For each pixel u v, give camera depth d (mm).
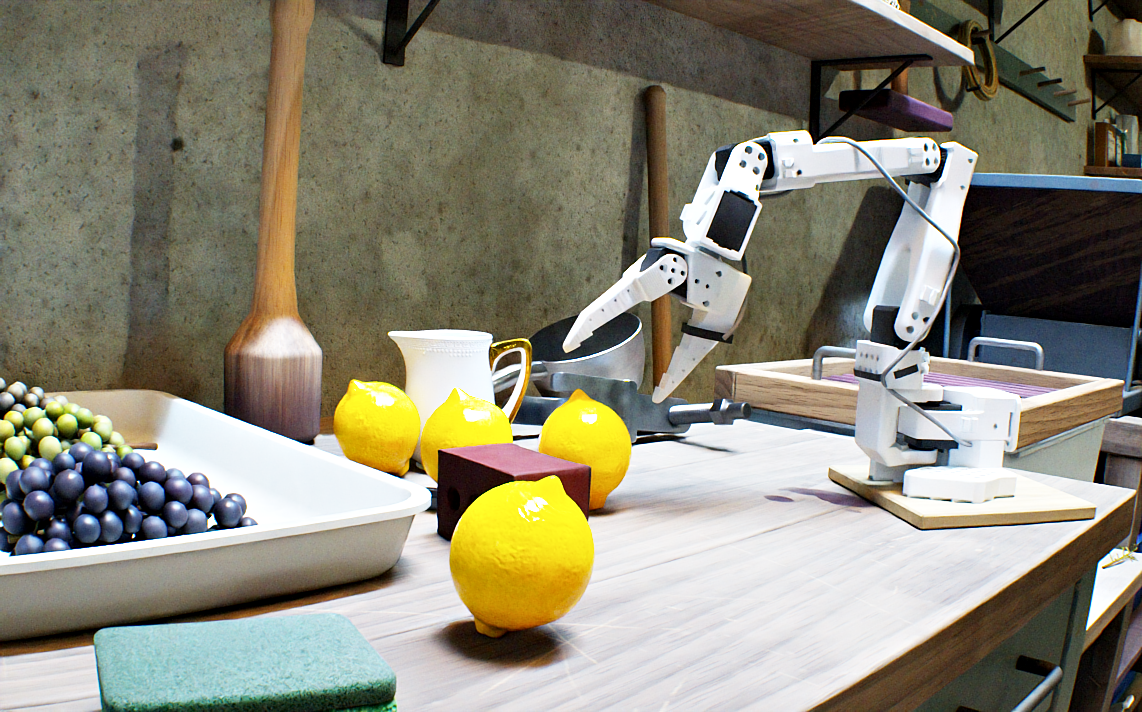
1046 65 2275
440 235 1027
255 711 276
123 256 789
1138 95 2810
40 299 738
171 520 448
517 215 1098
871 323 704
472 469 540
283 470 600
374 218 967
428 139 1003
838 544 589
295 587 447
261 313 772
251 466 628
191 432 698
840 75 1549
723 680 386
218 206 848
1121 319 1492
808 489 732
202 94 823
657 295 629
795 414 1085
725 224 619
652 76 1231
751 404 1126
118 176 777
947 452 722
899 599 488
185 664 291
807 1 1133
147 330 811
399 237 991
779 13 1206
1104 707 1222
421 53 984
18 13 689
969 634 478
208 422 681
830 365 1295
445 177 1023
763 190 658
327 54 908
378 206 969
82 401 728
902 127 1621
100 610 375
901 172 647
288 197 774
